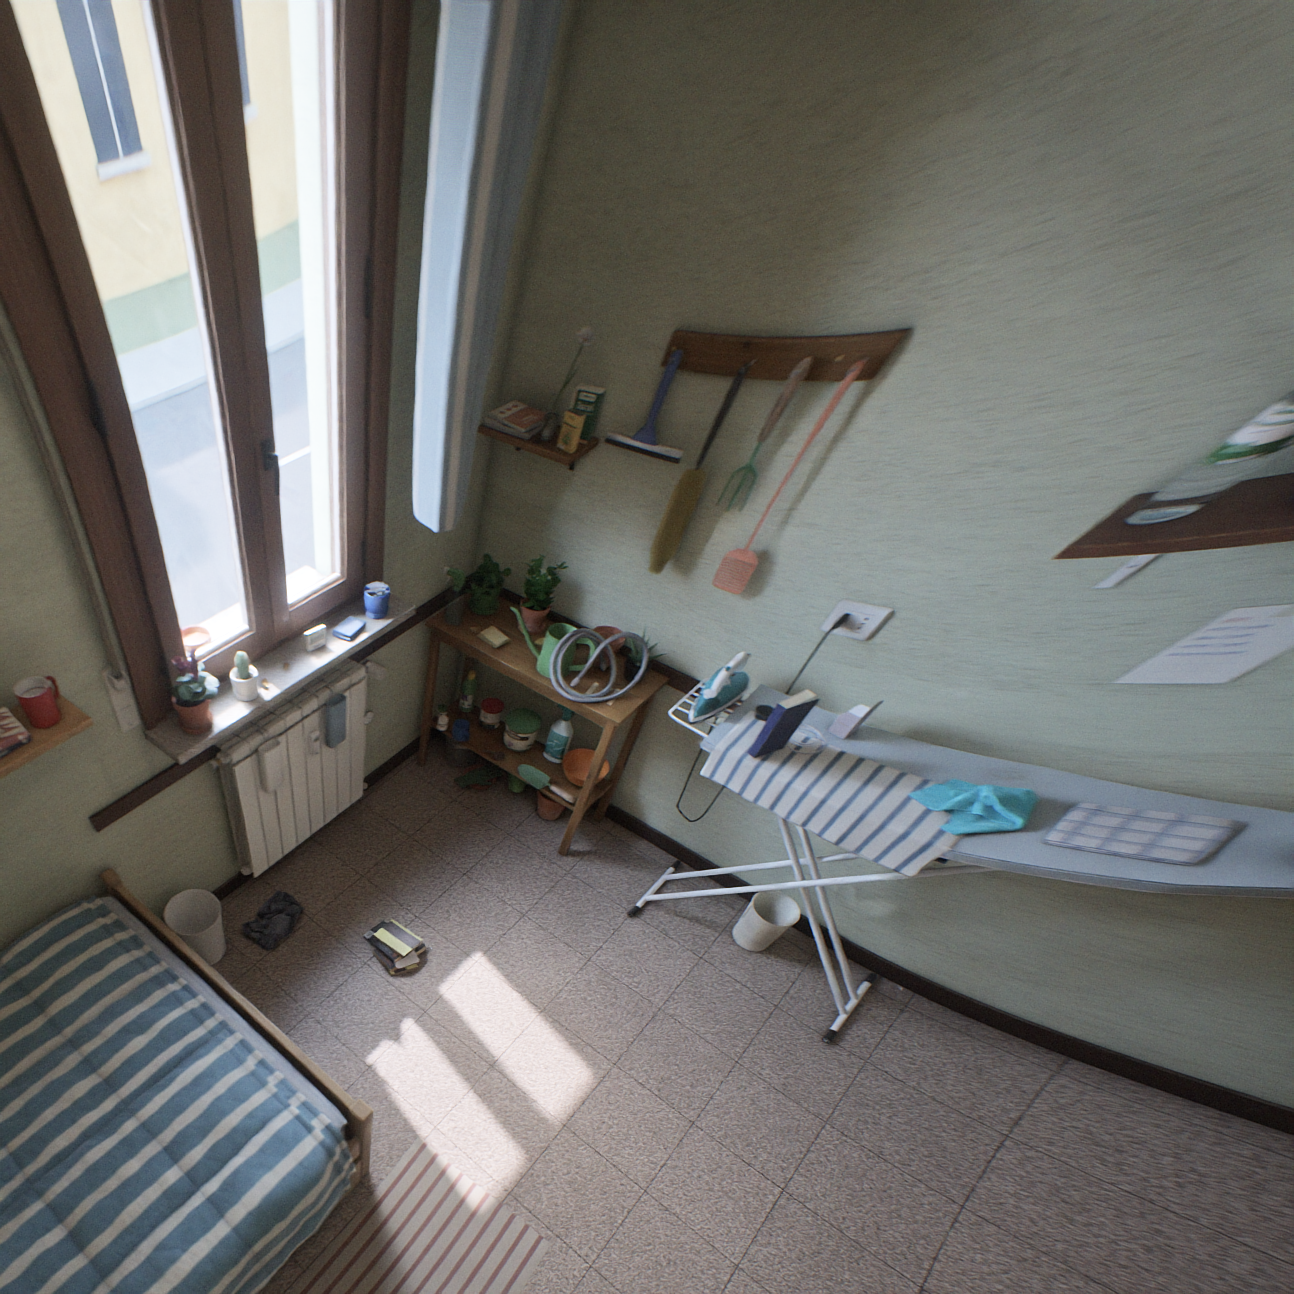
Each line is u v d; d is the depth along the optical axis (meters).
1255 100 1.677
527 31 1.598
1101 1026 2.434
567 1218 2.222
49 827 2.077
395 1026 2.605
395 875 3.005
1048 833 1.918
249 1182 1.726
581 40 2.040
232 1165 1.758
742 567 2.157
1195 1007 2.309
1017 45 1.739
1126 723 1.988
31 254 1.381
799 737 2.160
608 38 2.010
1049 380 1.801
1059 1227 2.252
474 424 1.953
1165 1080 2.457
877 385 1.891
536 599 2.595
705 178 1.950
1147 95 1.702
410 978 2.719
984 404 1.839
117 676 1.905
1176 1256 2.245
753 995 2.655
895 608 2.039
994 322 1.804
